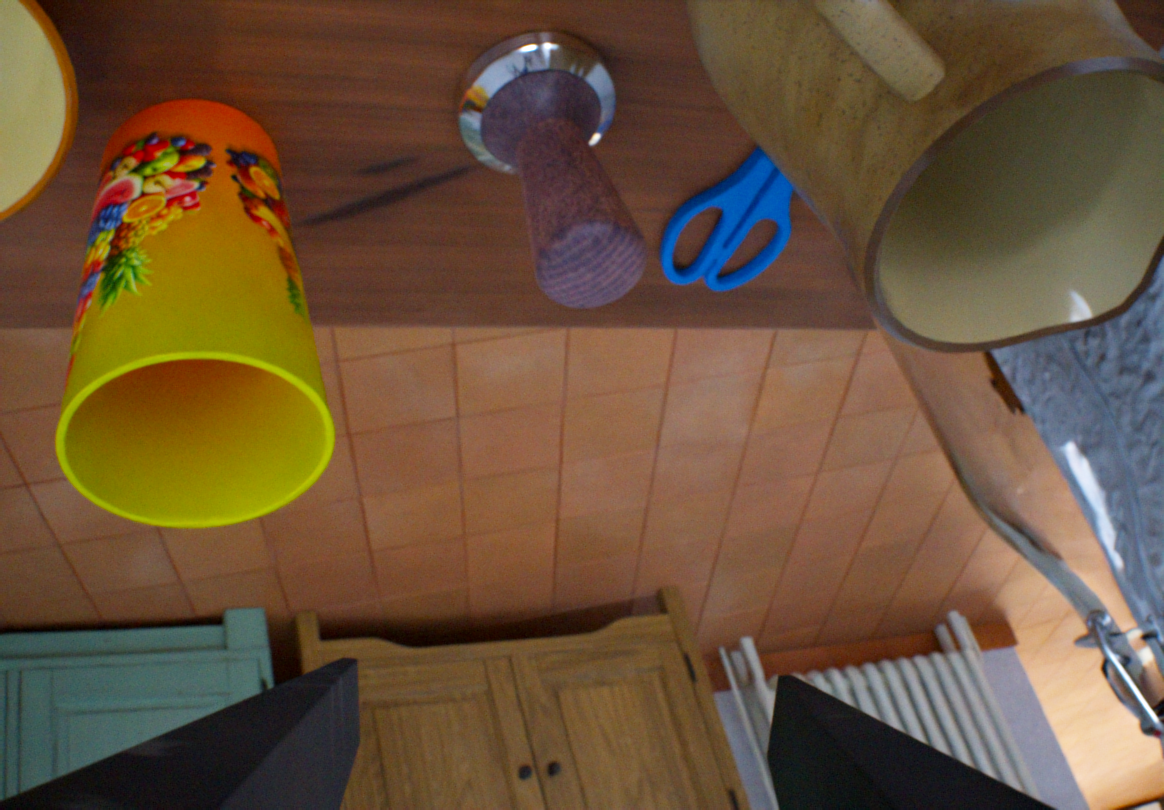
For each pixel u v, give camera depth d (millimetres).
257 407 376
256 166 371
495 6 383
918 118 248
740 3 301
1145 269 300
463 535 2434
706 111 442
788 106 290
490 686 2509
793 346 2221
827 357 2277
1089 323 310
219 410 378
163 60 364
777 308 544
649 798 2431
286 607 2476
